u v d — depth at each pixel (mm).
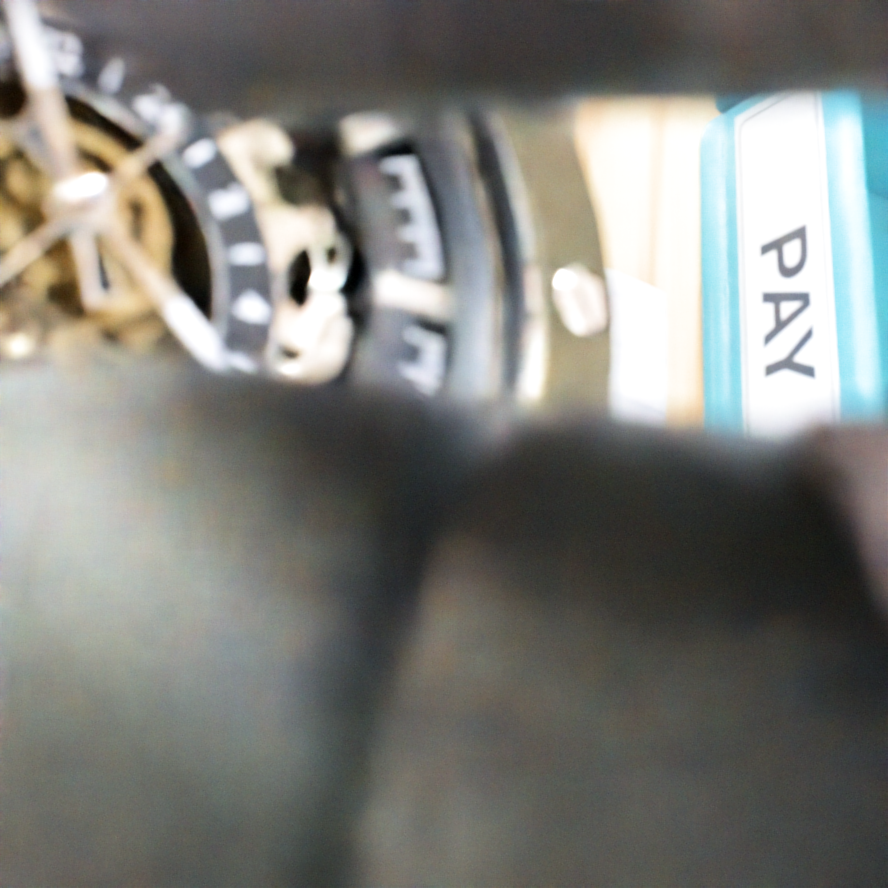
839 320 140
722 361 149
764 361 145
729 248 154
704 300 154
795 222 148
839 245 143
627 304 147
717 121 163
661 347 148
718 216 157
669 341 150
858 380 136
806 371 141
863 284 141
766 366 144
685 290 154
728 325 151
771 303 147
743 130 158
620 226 151
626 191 153
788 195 150
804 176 149
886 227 175
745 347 147
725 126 161
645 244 153
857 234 143
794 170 151
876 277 171
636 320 147
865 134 166
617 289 147
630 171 155
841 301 141
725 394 148
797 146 151
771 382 143
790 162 151
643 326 147
